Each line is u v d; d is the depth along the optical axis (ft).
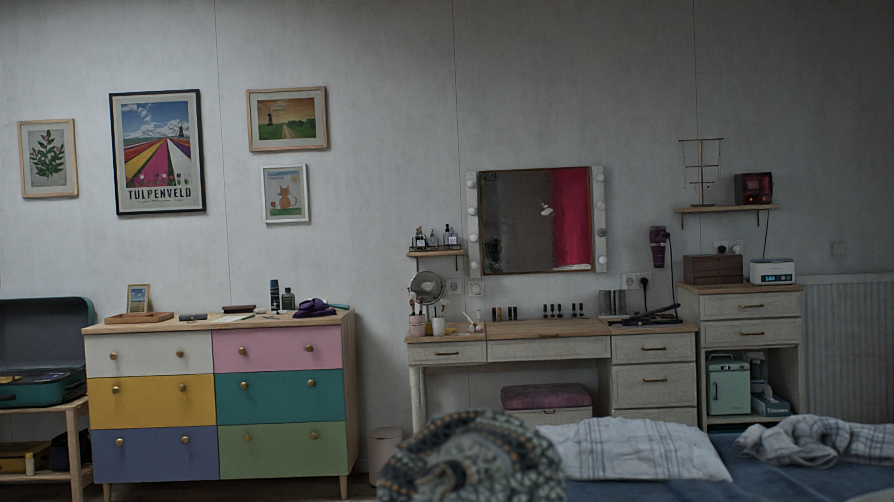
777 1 13.571
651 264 13.836
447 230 13.697
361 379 14.054
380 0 13.730
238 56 13.834
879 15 13.542
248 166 13.922
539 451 4.948
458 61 13.748
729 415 12.730
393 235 13.919
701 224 13.783
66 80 13.925
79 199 14.021
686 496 6.722
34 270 14.101
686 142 13.722
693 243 13.802
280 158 13.902
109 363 12.591
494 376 13.995
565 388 12.974
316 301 12.800
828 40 13.582
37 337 14.074
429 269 13.932
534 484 4.911
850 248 13.742
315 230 13.947
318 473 12.595
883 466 7.302
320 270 13.979
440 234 13.899
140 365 12.580
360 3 13.741
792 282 12.497
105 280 14.079
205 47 13.840
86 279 14.086
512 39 13.709
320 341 12.493
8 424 14.246
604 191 13.795
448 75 13.764
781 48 13.607
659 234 13.427
